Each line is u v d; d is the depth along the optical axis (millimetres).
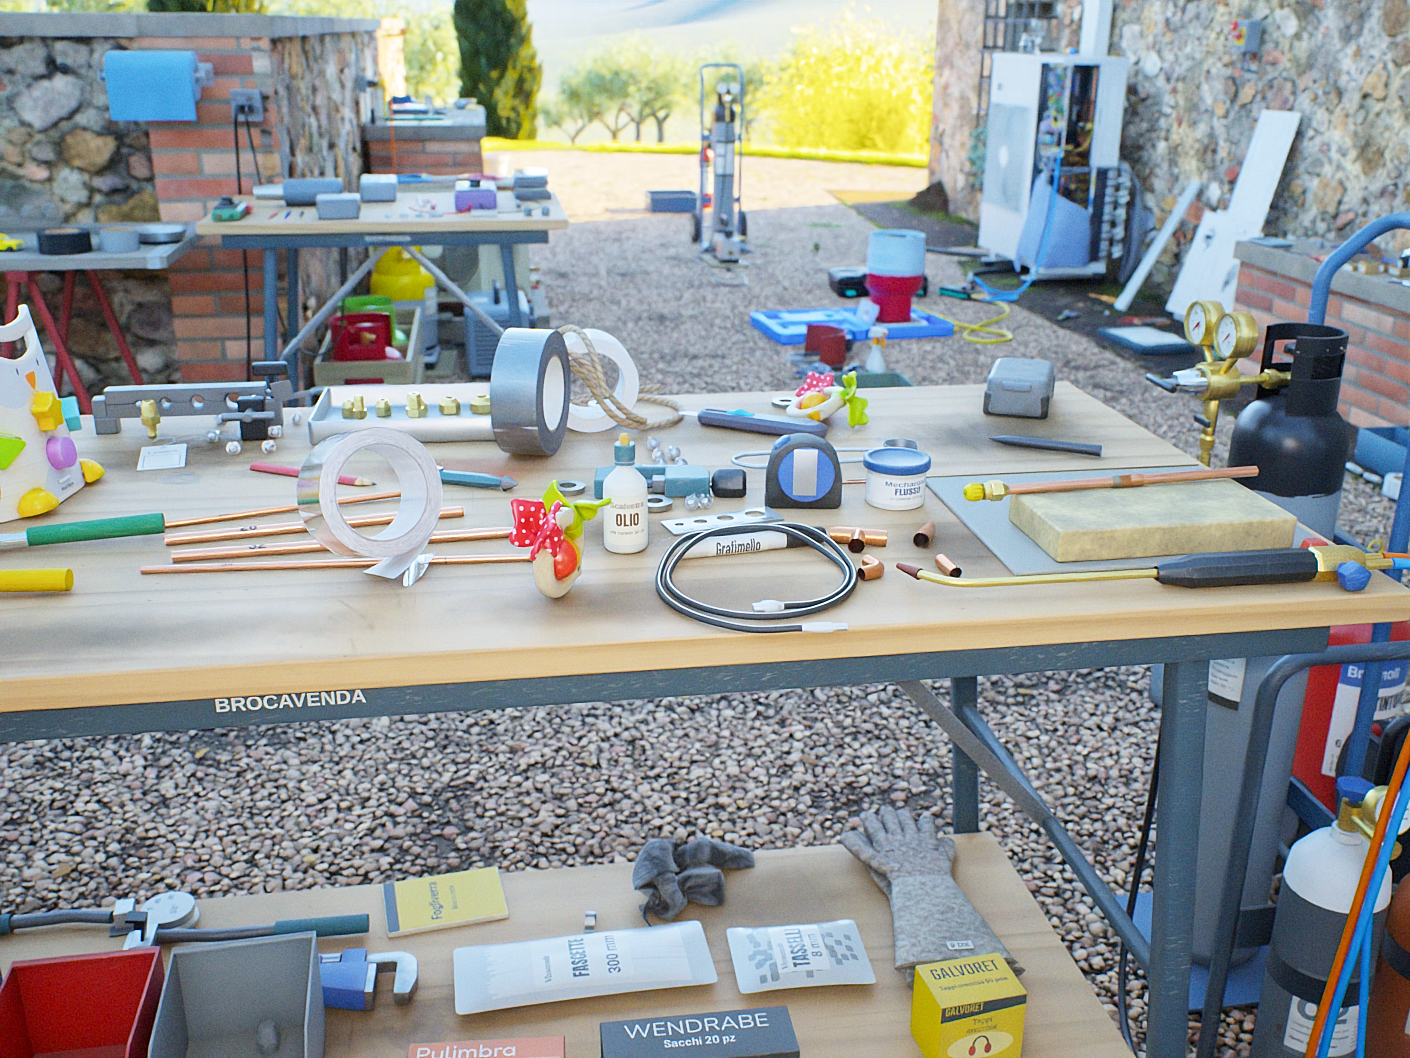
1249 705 1784
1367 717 1734
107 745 2537
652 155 13969
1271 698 1557
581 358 1458
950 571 1118
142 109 3607
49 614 1040
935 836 1804
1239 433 1713
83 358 3968
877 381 4931
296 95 4319
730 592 1090
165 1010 1369
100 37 3685
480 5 21406
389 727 2628
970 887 1755
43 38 3667
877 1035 1497
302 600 1069
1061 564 1139
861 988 1570
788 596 1084
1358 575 1089
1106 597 1086
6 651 979
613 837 2267
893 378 4936
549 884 1755
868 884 1760
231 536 1191
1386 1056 1666
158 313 3950
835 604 1060
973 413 1600
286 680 972
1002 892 1746
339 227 3308
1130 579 1122
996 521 1237
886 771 2476
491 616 1043
